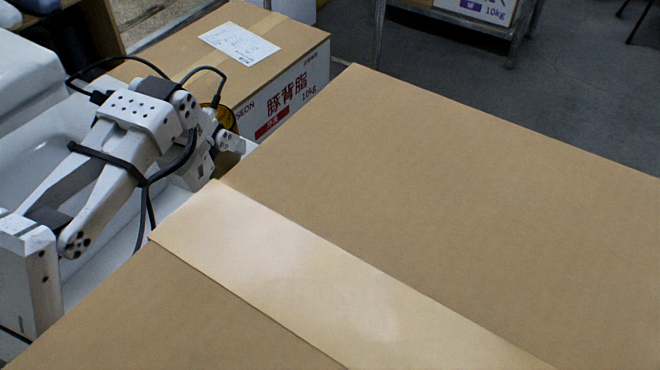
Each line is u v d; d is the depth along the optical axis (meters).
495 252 0.256
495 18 2.286
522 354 0.219
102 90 0.837
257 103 1.145
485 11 2.292
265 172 0.293
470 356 0.218
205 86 1.130
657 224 0.268
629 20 2.677
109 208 0.360
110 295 0.238
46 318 0.336
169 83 0.409
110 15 1.931
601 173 0.294
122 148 0.375
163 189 0.688
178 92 0.404
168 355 0.218
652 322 0.230
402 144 0.310
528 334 0.226
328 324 0.228
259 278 0.244
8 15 1.610
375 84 0.351
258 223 0.267
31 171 0.710
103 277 0.594
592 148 2.007
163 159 0.462
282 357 0.218
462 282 0.244
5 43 0.931
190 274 0.246
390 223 0.268
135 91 0.405
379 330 0.226
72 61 2.062
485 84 2.292
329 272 0.247
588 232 0.265
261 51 1.224
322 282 0.243
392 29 2.611
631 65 2.397
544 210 0.275
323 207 0.275
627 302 0.237
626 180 0.290
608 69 2.374
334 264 0.250
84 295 0.577
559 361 0.217
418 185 0.287
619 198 0.281
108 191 0.355
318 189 0.284
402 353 0.219
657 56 2.449
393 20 2.672
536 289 0.241
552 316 0.232
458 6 2.348
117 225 0.646
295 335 0.225
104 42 2.066
